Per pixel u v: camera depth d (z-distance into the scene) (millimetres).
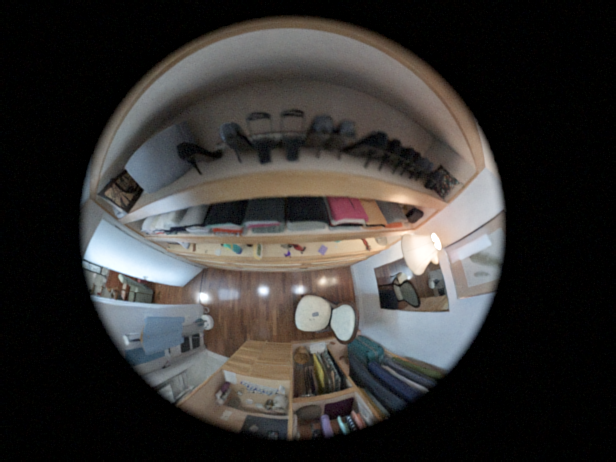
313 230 595
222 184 256
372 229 602
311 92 258
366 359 526
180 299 1338
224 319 1314
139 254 549
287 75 164
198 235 583
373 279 1191
